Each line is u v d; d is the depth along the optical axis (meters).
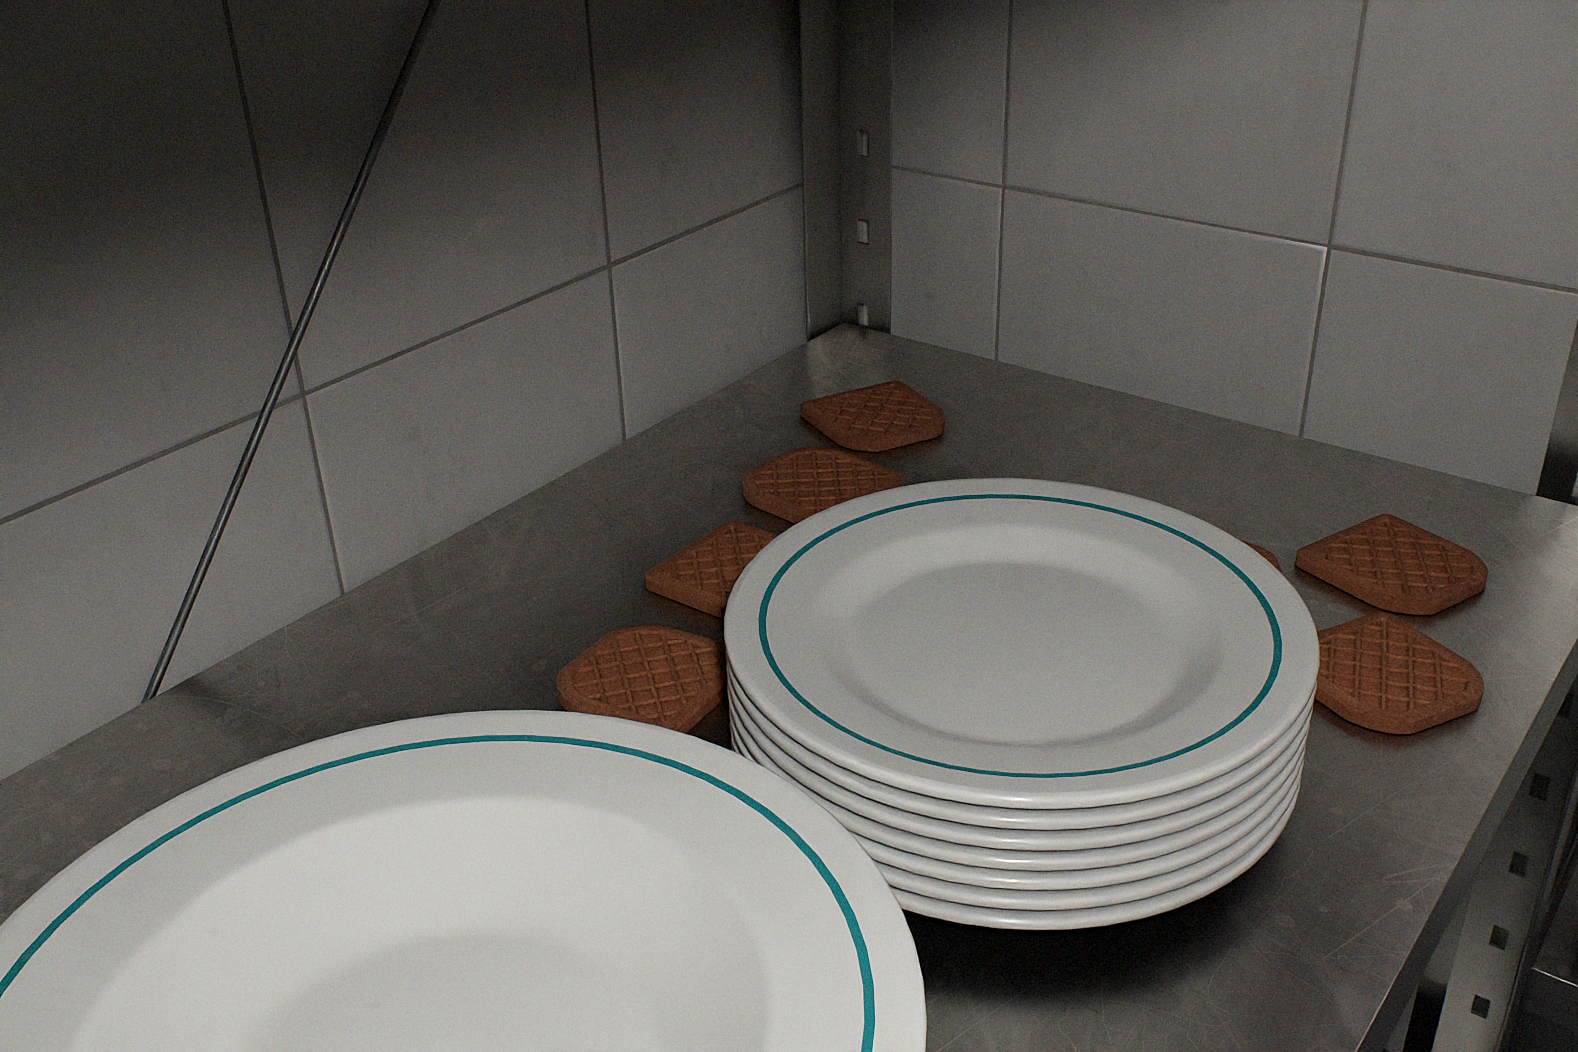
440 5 0.615
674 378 0.803
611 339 0.754
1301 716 0.457
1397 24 0.679
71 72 0.503
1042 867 0.427
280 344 0.598
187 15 0.530
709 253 0.798
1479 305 0.707
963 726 0.466
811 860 0.384
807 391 0.809
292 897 0.394
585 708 0.556
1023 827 0.421
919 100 0.843
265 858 0.395
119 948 0.366
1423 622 0.602
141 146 0.530
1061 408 0.783
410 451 0.668
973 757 0.437
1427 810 0.505
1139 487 0.706
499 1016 0.375
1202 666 0.483
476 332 0.680
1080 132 0.792
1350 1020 0.428
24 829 0.514
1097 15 0.761
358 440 0.643
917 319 0.905
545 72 0.671
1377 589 0.612
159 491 0.573
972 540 0.555
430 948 0.396
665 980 0.377
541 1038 0.368
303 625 0.620
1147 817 0.423
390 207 0.623
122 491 0.560
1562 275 0.680
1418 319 0.727
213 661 0.614
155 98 0.529
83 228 0.521
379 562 0.671
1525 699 0.557
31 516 0.534
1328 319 0.754
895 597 0.531
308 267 0.599
